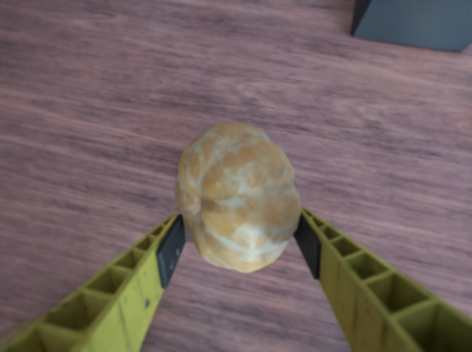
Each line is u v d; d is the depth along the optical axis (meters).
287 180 0.076
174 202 0.127
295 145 0.133
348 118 0.136
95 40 0.153
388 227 0.121
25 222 0.126
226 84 0.143
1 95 0.145
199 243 0.087
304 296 0.114
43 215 0.127
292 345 0.109
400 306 0.054
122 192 0.129
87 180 0.131
